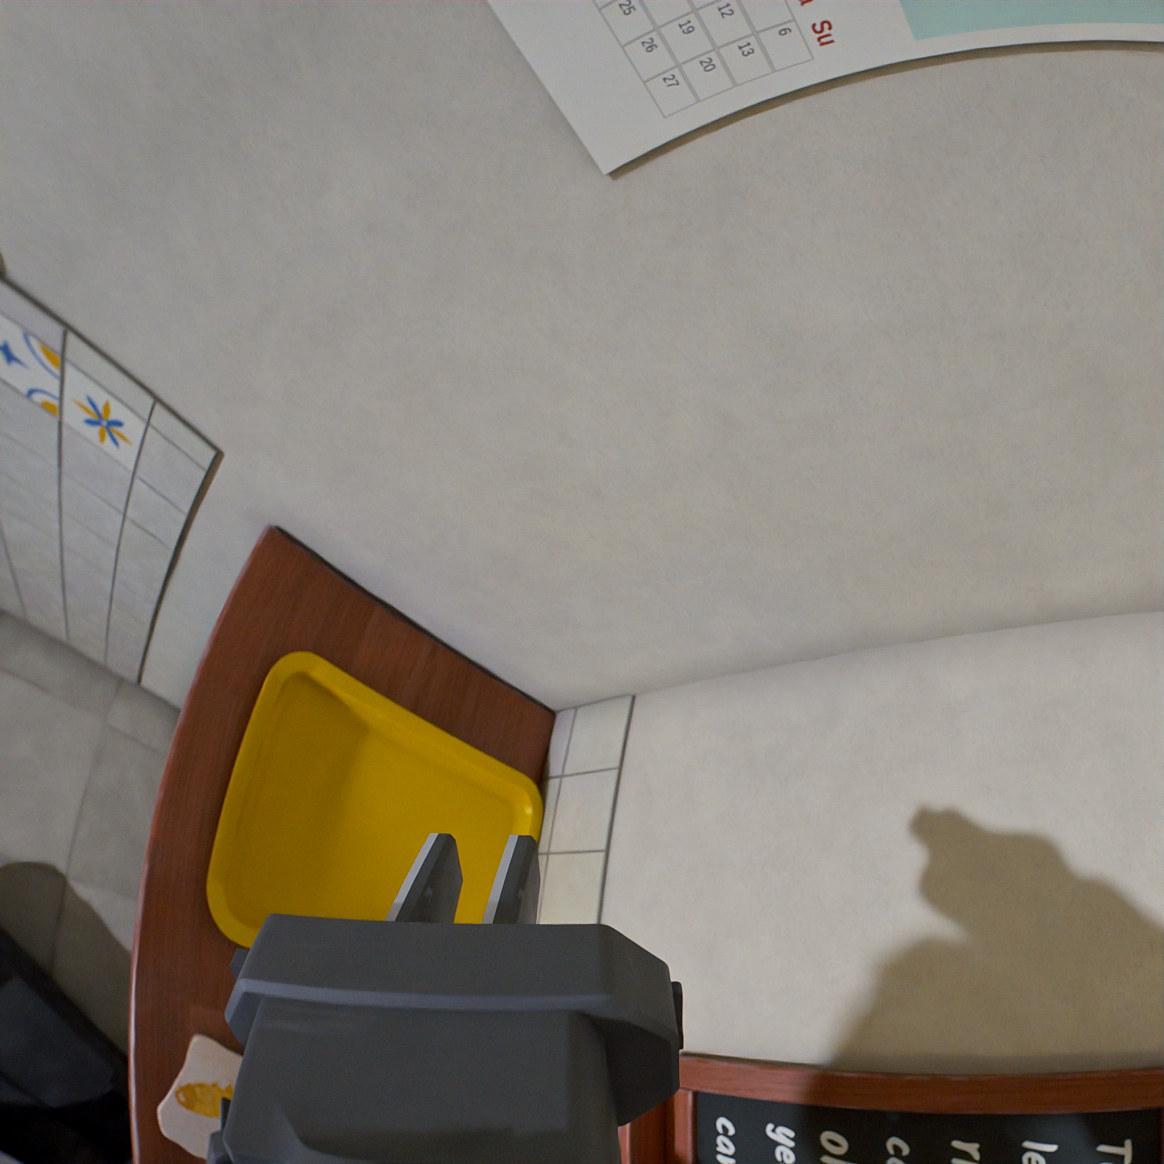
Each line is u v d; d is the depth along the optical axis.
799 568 0.485
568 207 0.177
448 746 0.523
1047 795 0.506
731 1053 0.501
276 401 0.203
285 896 0.330
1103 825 0.483
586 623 0.539
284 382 0.193
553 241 0.194
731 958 0.533
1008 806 0.512
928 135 0.168
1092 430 0.346
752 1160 0.449
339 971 0.084
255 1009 0.070
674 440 0.347
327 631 0.388
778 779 0.584
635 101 0.125
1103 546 0.455
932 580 0.504
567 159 0.148
